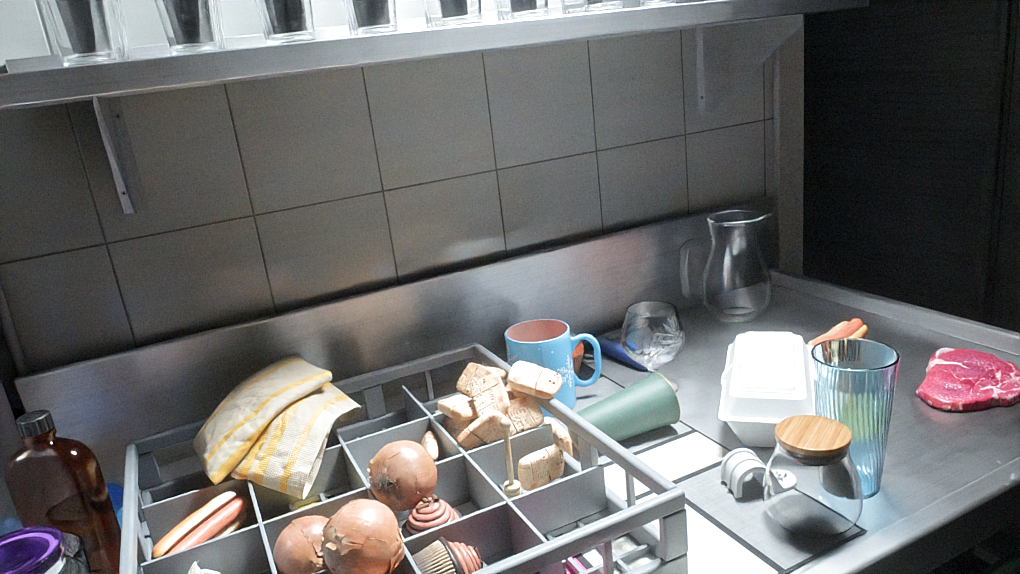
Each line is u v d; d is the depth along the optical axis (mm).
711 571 721
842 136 2486
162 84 742
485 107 1199
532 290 1276
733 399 910
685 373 1159
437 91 1157
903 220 2351
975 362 1041
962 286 2221
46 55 914
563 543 639
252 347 1087
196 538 802
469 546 712
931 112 2180
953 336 1168
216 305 1085
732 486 837
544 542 689
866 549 710
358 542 638
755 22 1226
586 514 812
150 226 1021
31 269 970
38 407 979
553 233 1310
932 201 2245
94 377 1001
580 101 1273
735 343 1065
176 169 1019
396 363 1195
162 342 1040
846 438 728
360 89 1104
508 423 817
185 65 747
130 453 896
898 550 709
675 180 1401
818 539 747
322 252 1136
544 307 1295
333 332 1136
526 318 1284
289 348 1111
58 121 945
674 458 924
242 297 1099
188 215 1040
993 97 2025
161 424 1055
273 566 700
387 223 1171
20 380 963
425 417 966
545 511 785
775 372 939
